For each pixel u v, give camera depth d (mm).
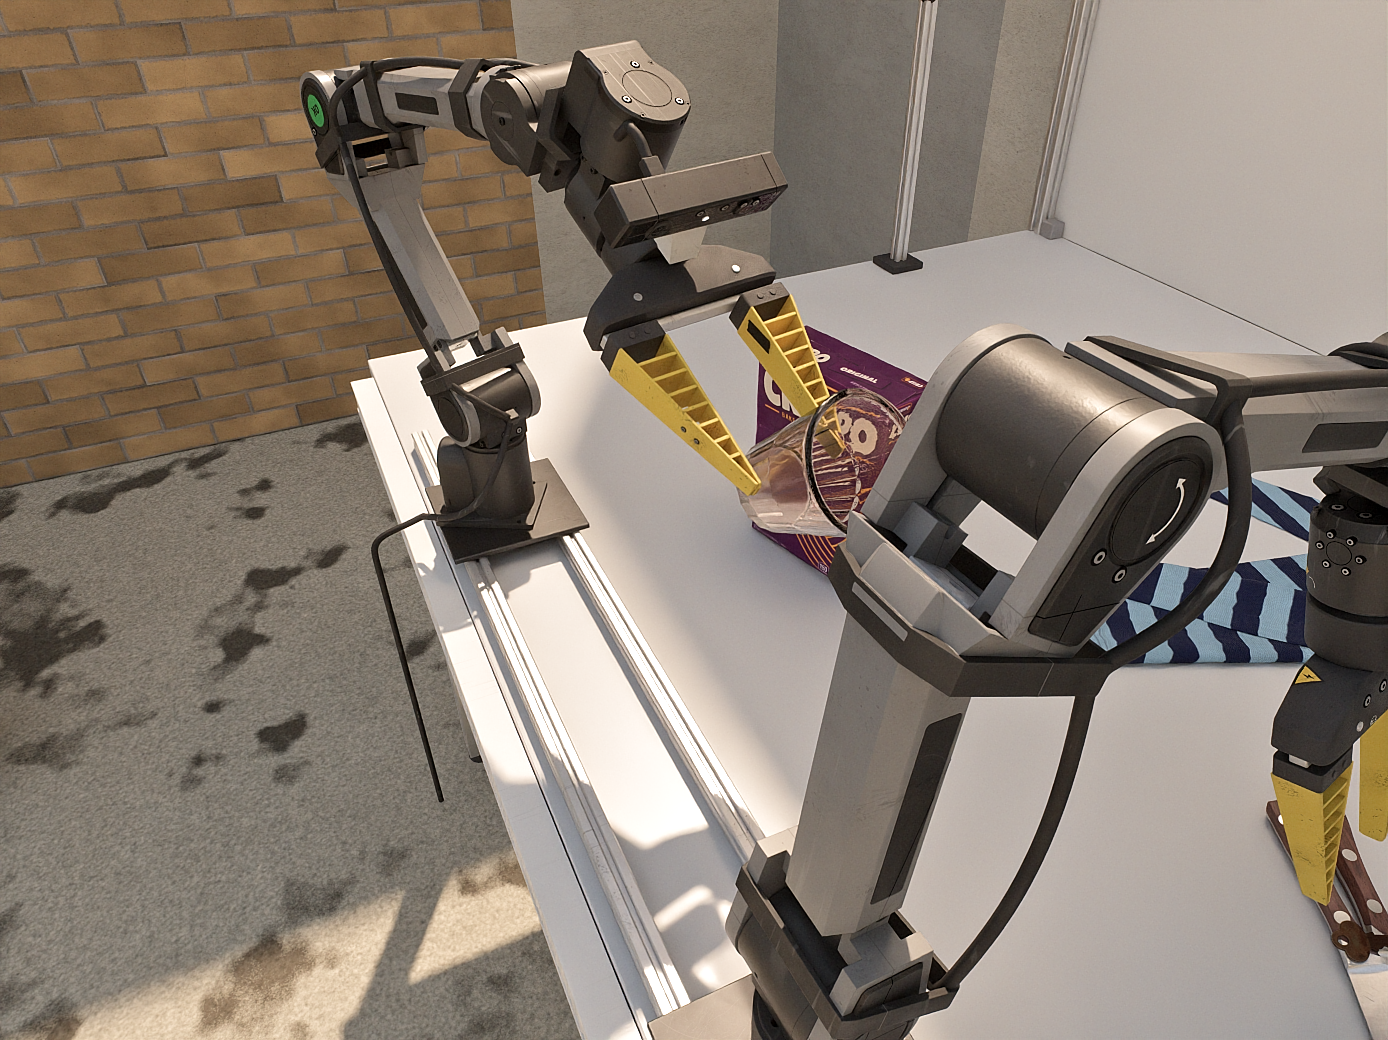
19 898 1554
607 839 674
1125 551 306
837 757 374
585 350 1339
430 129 2468
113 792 1722
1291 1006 595
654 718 791
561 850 694
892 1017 416
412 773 1751
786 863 453
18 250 2240
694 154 2801
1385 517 494
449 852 1616
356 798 1707
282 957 1469
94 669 1974
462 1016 1394
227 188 2349
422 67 780
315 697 1905
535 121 637
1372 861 677
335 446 2670
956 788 731
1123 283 1513
